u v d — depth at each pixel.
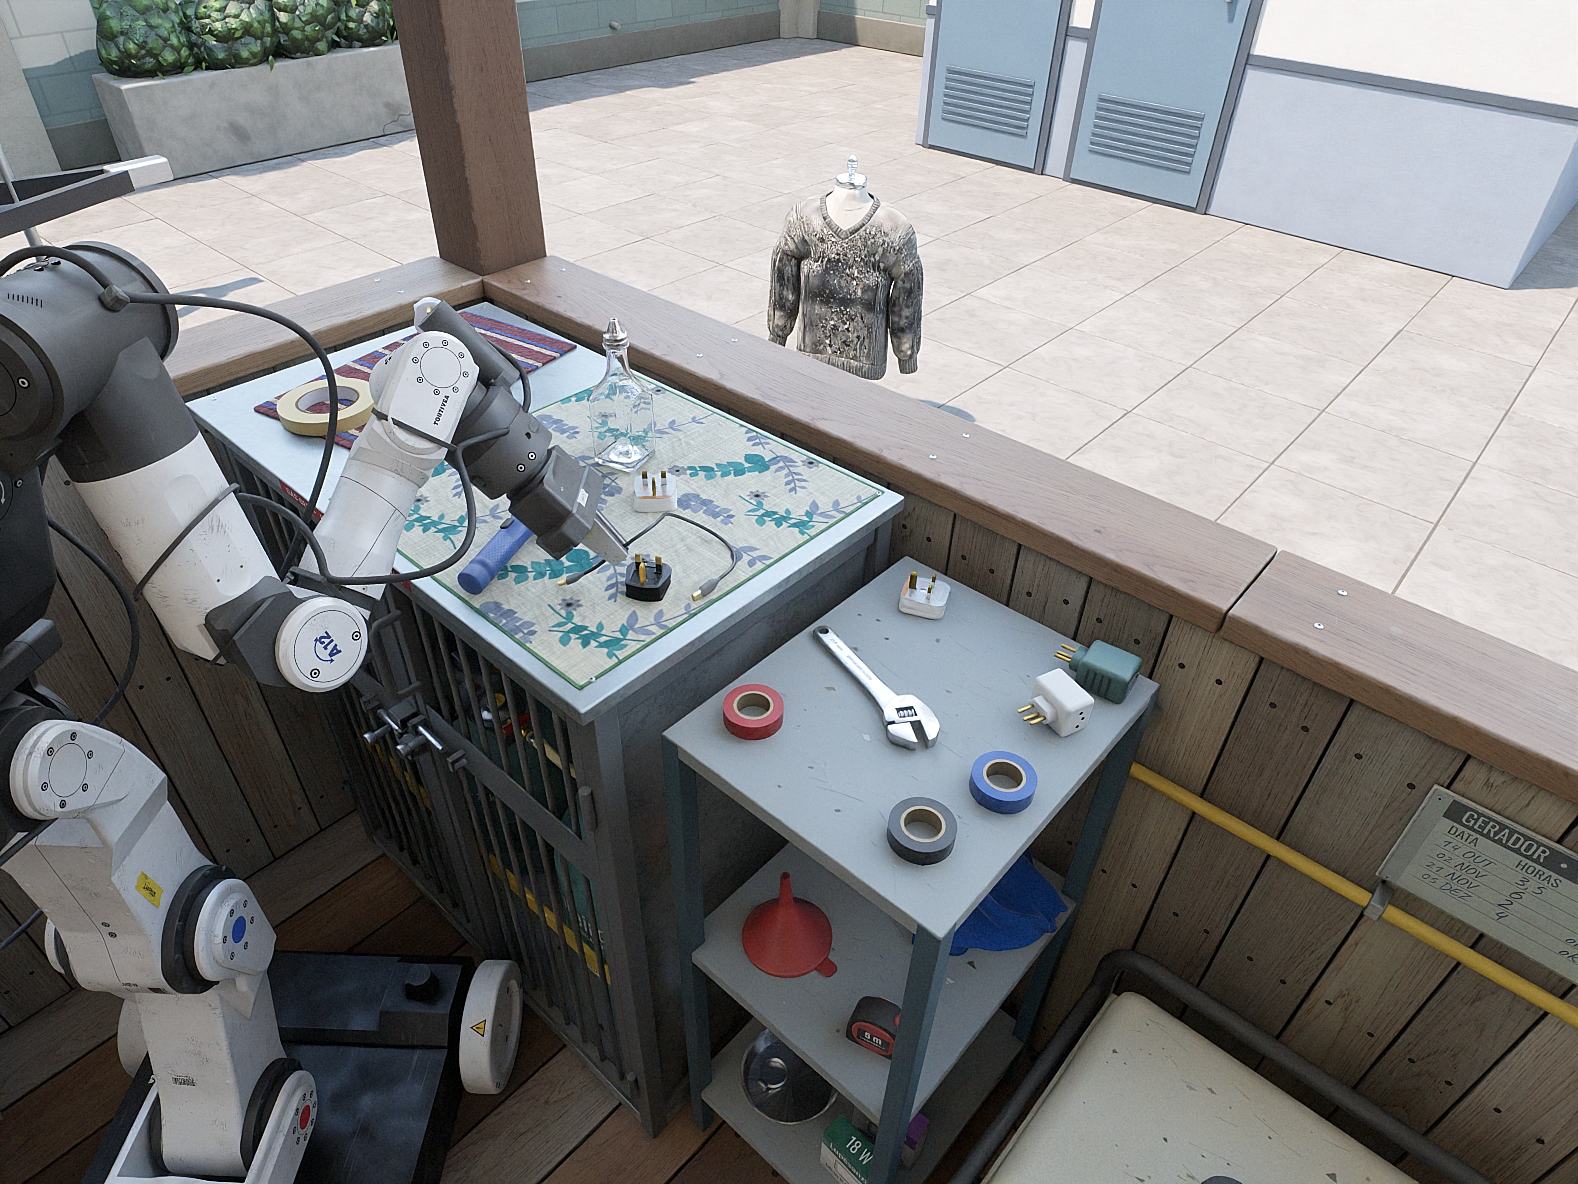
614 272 4.410
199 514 0.702
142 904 1.011
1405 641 0.974
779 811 0.918
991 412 3.435
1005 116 5.718
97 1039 1.633
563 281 1.674
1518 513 2.999
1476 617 2.593
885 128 6.553
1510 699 0.910
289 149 5.809
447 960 1.552
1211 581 1.045
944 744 0.988
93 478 0.666
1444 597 2.658
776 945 1.194
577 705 0.912
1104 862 1.325
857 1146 1.305
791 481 1.220
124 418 0.655
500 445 0.897
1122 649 1.142
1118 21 5.063
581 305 1.594
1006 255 4.676
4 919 1.545
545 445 0.925
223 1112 1.204
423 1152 1.368
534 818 1.211
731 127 6.501
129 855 0.989
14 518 0.748
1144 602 1.092
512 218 1.685
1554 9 3.936
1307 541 2.855
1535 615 2.606
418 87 1.565
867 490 1.207
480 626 0.997
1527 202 4.287
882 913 1.268
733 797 0.951
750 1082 1.456
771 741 0.987
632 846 1.098
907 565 1.222
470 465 0.904
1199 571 1.059
